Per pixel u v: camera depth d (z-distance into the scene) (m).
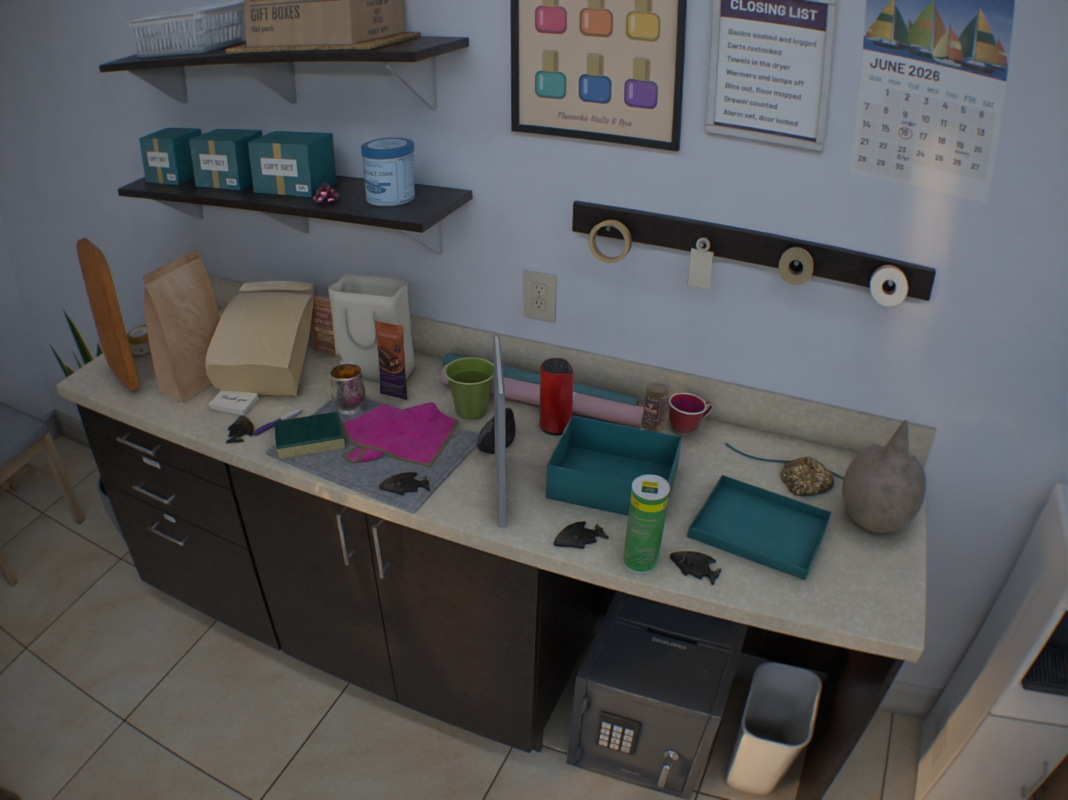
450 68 1.655
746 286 1.615
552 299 1.833
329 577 1.838
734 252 1.572
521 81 1.598
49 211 2.544
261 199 1.782
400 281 1.892
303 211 1.716
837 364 1.603
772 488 1.565
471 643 1.725
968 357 1.452
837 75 1.316
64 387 1.938
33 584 2.456
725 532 1.454
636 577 1.367
